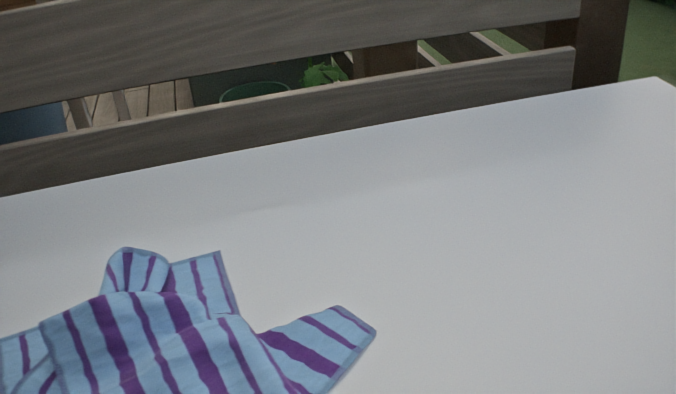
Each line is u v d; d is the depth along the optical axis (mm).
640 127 497
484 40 1141
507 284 349
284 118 656
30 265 402
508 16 657
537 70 702
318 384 297
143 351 306
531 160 465
